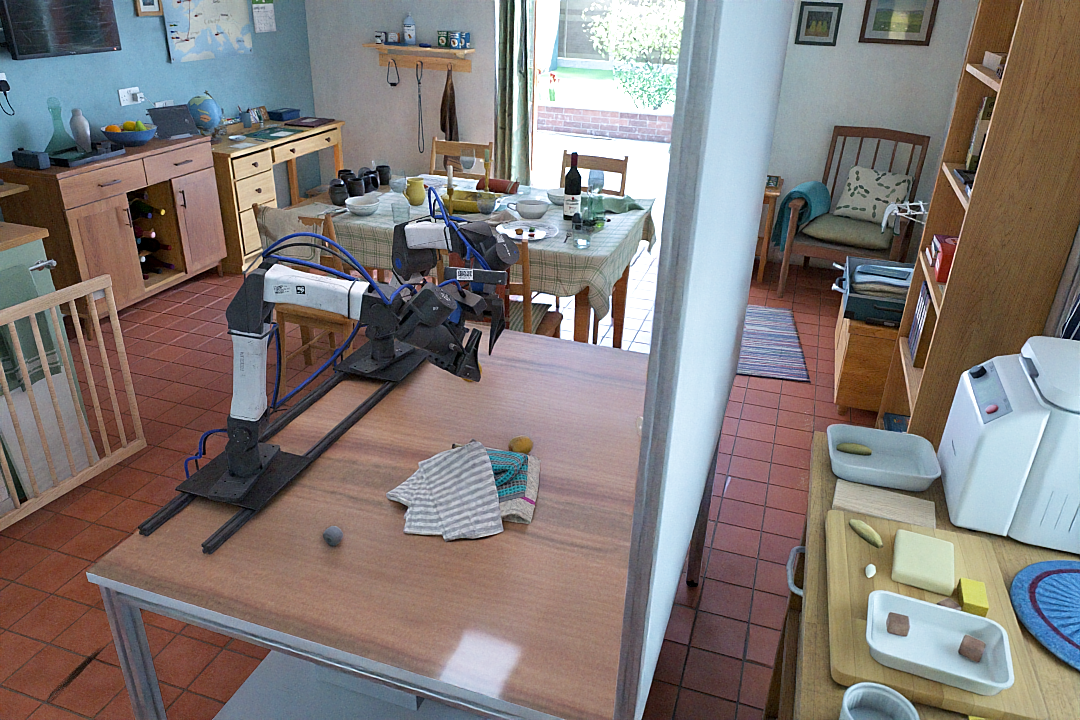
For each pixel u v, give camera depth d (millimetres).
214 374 3756
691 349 968
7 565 2545
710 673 2238
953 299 2444
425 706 1831
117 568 1439
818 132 5072
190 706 2087
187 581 1415
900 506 1432
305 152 5353
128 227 4094
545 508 1638
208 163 4565
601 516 1620
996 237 2336
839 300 4871
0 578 2494
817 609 1209
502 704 1210
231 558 1472
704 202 841
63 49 3923
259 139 4965
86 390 3581
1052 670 1115
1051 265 2320
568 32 15951
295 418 1930
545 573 1462
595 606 1390
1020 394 1327
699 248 869
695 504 1523
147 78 4569
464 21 5502
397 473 1735
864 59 4825
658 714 2109
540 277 3210
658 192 7138
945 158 2918
